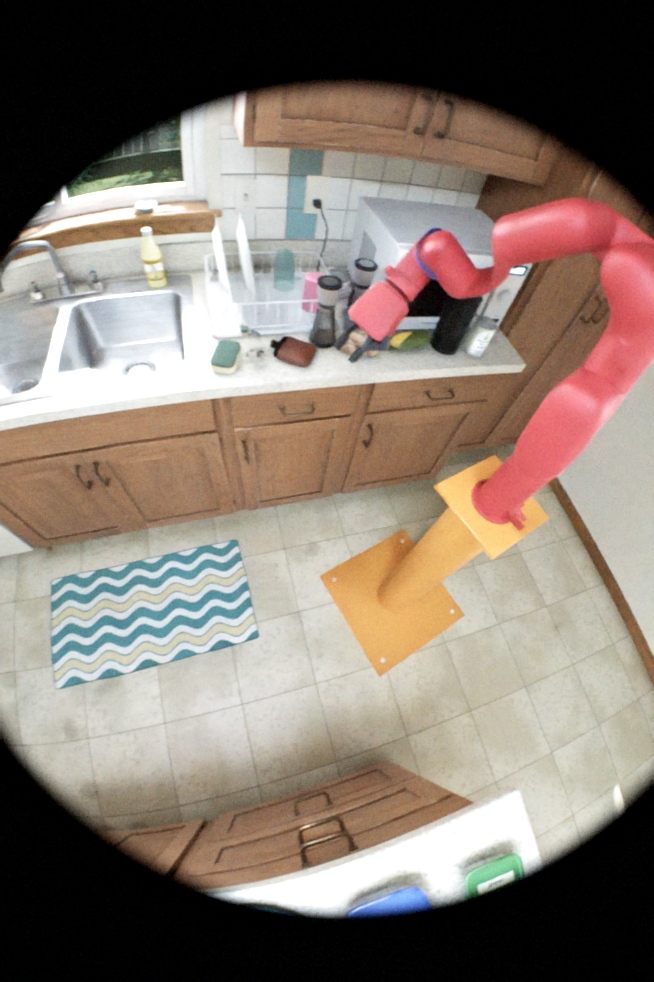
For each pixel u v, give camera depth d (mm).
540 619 1759
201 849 775
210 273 1229
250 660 1472
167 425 1067
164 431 1085
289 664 1489
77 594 1469
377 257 1081
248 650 1489
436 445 1640
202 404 1038
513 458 749
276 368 1037
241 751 1302
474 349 1192
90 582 1504
